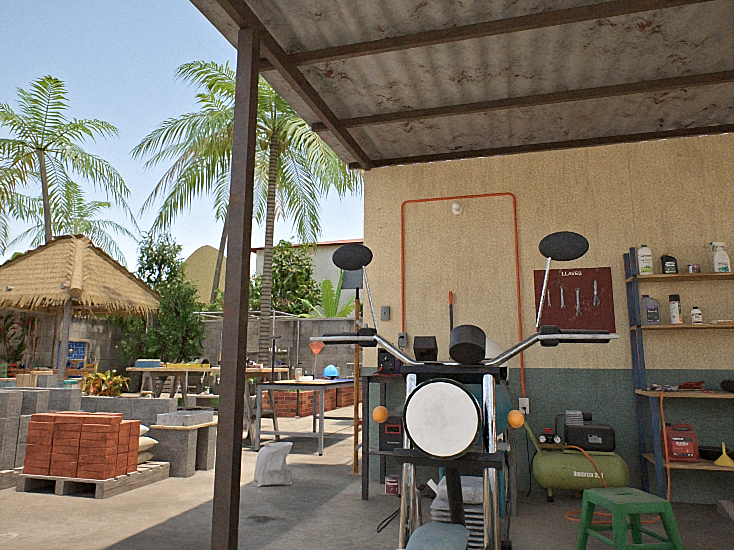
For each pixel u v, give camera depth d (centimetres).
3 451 392.9
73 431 375.8
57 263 1184.1
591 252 404.4
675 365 375.8
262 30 265.8
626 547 238.6
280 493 377.6
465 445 100.1
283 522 308.9
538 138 440.5
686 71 334.0
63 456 374.2
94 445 368.8
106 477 364.9
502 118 397.5
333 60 301.8
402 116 383.5
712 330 373.3
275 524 305.0
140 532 289.2
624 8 257.4
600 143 434.2
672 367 376.1
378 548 266.4
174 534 286.2
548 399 394.4
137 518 315.1
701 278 369.2
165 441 437.0
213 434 467.1
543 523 310.1
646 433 373.0
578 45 300.8
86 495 368.6
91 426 372.2
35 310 1392.6
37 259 1221.8
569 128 420.9
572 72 331.2
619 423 378.8
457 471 114.0
